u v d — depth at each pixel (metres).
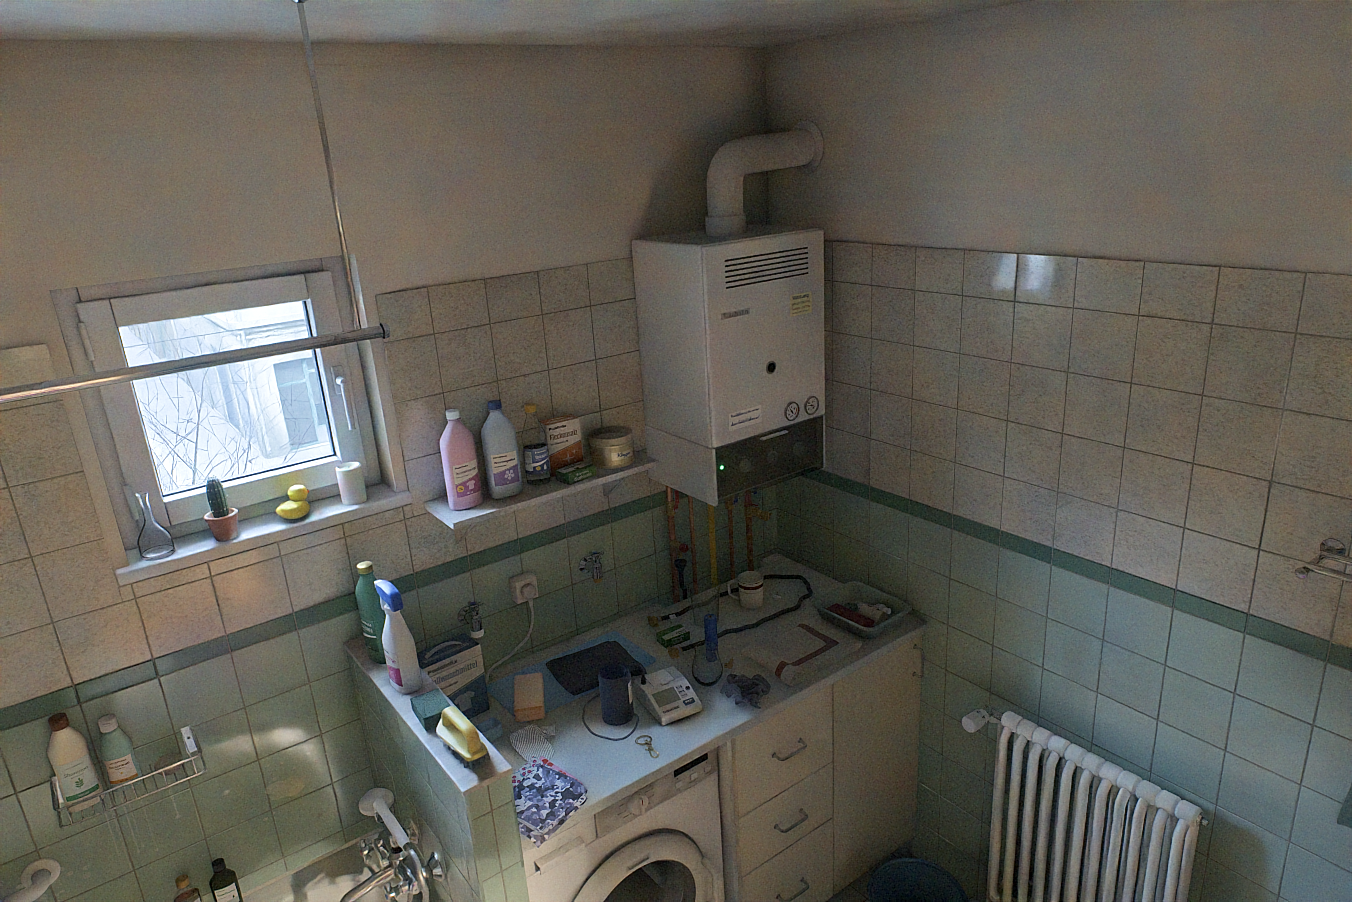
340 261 2.168
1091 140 1.960
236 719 2.168
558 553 2.626
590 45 2.328
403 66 2.062
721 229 2.468
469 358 2.317
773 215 2.807
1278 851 2.006
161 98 1.798
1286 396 1.769
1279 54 1.648
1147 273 1.926
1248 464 1.857
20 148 1.684
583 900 2.145
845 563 2.923
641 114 2.466
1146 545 2.079
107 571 1.927
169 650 2.039
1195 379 1.900
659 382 2.583
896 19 2.177
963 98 2.183
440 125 2.143
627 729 2.282
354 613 2.288
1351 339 1.661
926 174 2.320
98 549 1.907
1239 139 1.733
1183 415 1.938
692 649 2.622
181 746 2.104
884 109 2.376
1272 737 1.954
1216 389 1.871
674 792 2.287
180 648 2.053
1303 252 1.694
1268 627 1.905
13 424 1.768
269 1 1.423
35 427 1.791
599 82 2.368
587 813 2.029
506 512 2.269
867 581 2.861
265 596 2.142
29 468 1.800
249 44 1.868
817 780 2.565
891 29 2.298
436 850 2.033
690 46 2.507
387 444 2.252
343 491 2.212
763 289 2.431
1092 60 1.917
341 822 2.403
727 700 2.374
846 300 2.639
